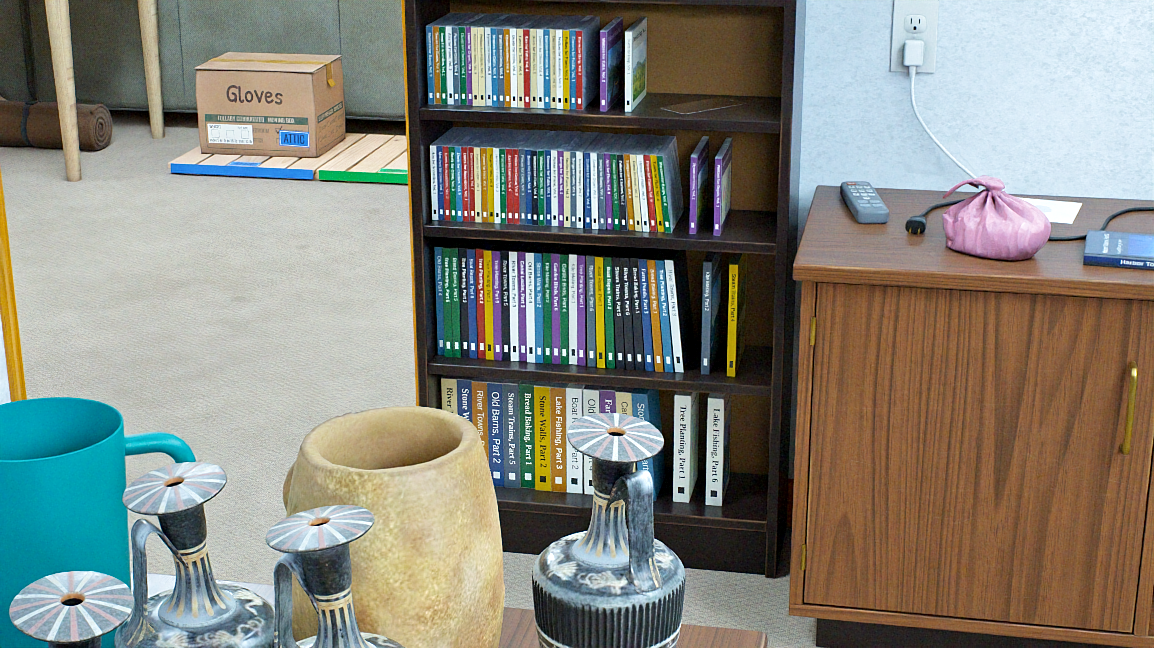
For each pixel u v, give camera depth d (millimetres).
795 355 2935
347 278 4424
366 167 5405
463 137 2808
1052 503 2429
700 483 2954
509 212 2766
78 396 3638
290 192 5266
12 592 1119
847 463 2473
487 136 2812
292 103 5480
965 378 2398
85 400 1185
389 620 1079
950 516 2466
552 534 2903
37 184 5377
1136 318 2323
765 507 2860
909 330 2392
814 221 2590
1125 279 2306
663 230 2721
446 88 2721
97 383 3711
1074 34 2677
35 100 6265
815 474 2488
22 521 1099
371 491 1064
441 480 1079
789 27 2547
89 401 1184
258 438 3415
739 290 2754
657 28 2783
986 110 2741
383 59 5862
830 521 2507
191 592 984
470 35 2691
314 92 5465
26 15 6128
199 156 5559
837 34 2751
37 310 4188
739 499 2891
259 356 3868
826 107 2791
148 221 4957
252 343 3952
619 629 1034
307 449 1102
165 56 6015
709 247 2680
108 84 6097
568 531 2895
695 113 2658
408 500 1067
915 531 2485
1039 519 2441
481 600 1128
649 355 2793
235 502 3129
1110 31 2665
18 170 5553
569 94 2683
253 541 2976
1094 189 2746
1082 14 2666
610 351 2804
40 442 1195
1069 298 2333
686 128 2628
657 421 2919
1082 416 2381
